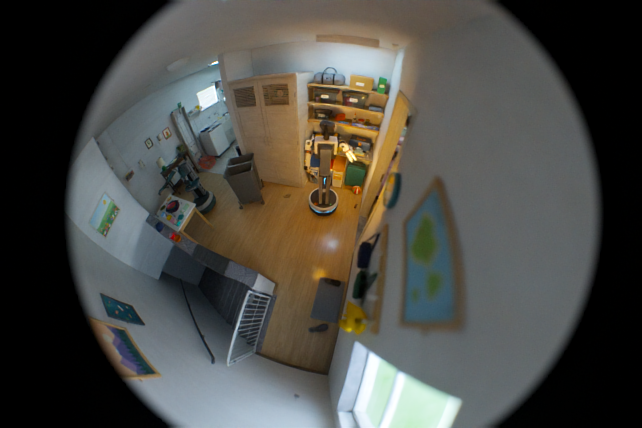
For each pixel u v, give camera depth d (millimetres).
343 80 1726
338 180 3093
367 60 1552
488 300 164
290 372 1171
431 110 524
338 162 2930
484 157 240
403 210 752
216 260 1392
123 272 717
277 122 2031
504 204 180
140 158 1503
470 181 293
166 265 2636
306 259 2330
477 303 187
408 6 179
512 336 76
